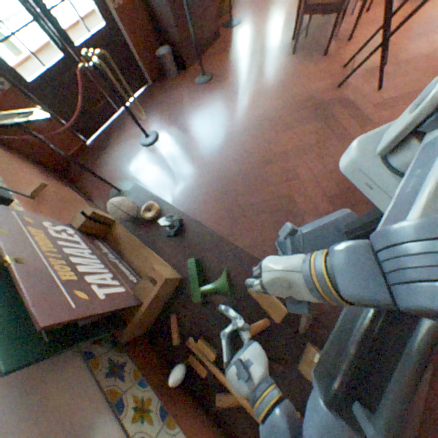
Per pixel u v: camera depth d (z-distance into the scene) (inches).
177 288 22.08
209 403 16.64
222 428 15.71
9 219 16.33
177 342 18.81
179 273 22.86
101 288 15.49
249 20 118.89
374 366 8.28
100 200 76.71
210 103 88.34
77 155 95.34
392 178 14.98
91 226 25.72
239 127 75.67
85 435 10.13
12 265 11.63
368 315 8.93
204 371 16.70
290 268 7.74
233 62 100.19
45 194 46.74
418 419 13.38
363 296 5.33
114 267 20.97
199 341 17.86
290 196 56.13
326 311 17.53
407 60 69.27
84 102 90.48
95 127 99.73
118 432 11.19
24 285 10.80
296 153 62.75
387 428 6.74
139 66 104.51
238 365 11.98
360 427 7.89
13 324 10.77
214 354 17.17
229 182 64.28
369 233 31.00
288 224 9.93
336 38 86.67
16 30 64.28
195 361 17.21
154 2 85.71
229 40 113.19
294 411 10.65
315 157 60.16
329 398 8.51
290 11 110.42
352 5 96.21
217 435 15.16
